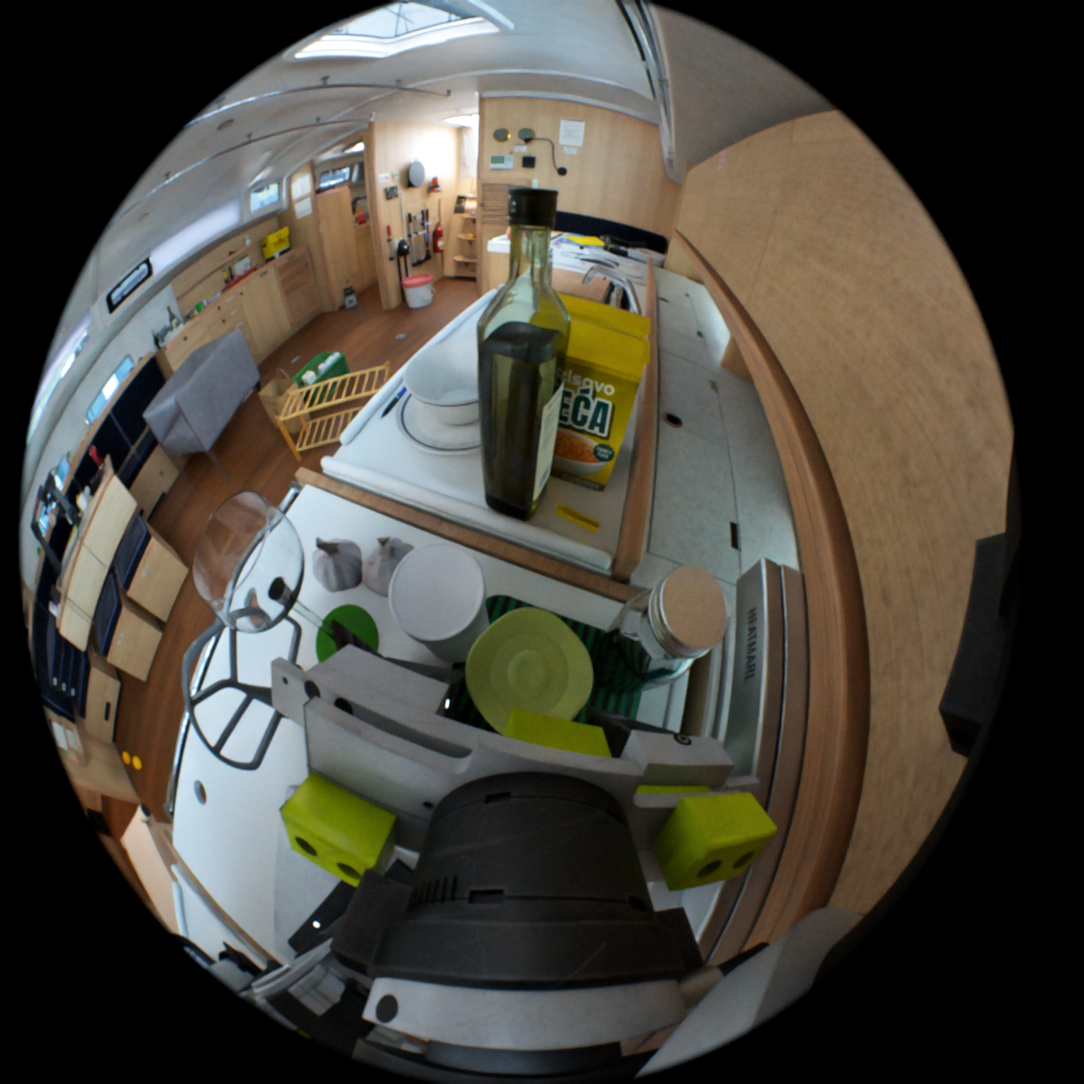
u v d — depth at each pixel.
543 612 0.170
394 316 2.564
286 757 0.212
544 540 0.329
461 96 0.857
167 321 1.125
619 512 0.371
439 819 0.057
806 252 0.128
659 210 1.357
